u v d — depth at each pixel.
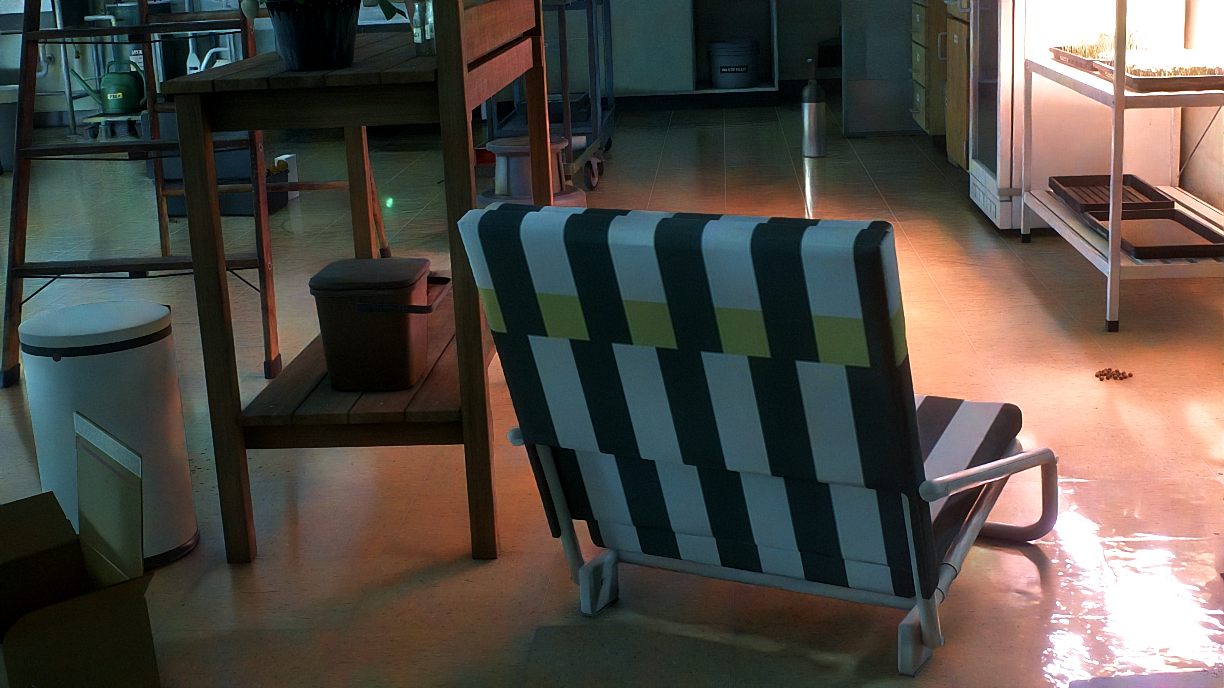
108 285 5.206
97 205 6.928
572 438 2.302
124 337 2.685
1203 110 4.999
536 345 2.226
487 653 2.380
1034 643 2.324
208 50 10.181
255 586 2.671
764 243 1.948
